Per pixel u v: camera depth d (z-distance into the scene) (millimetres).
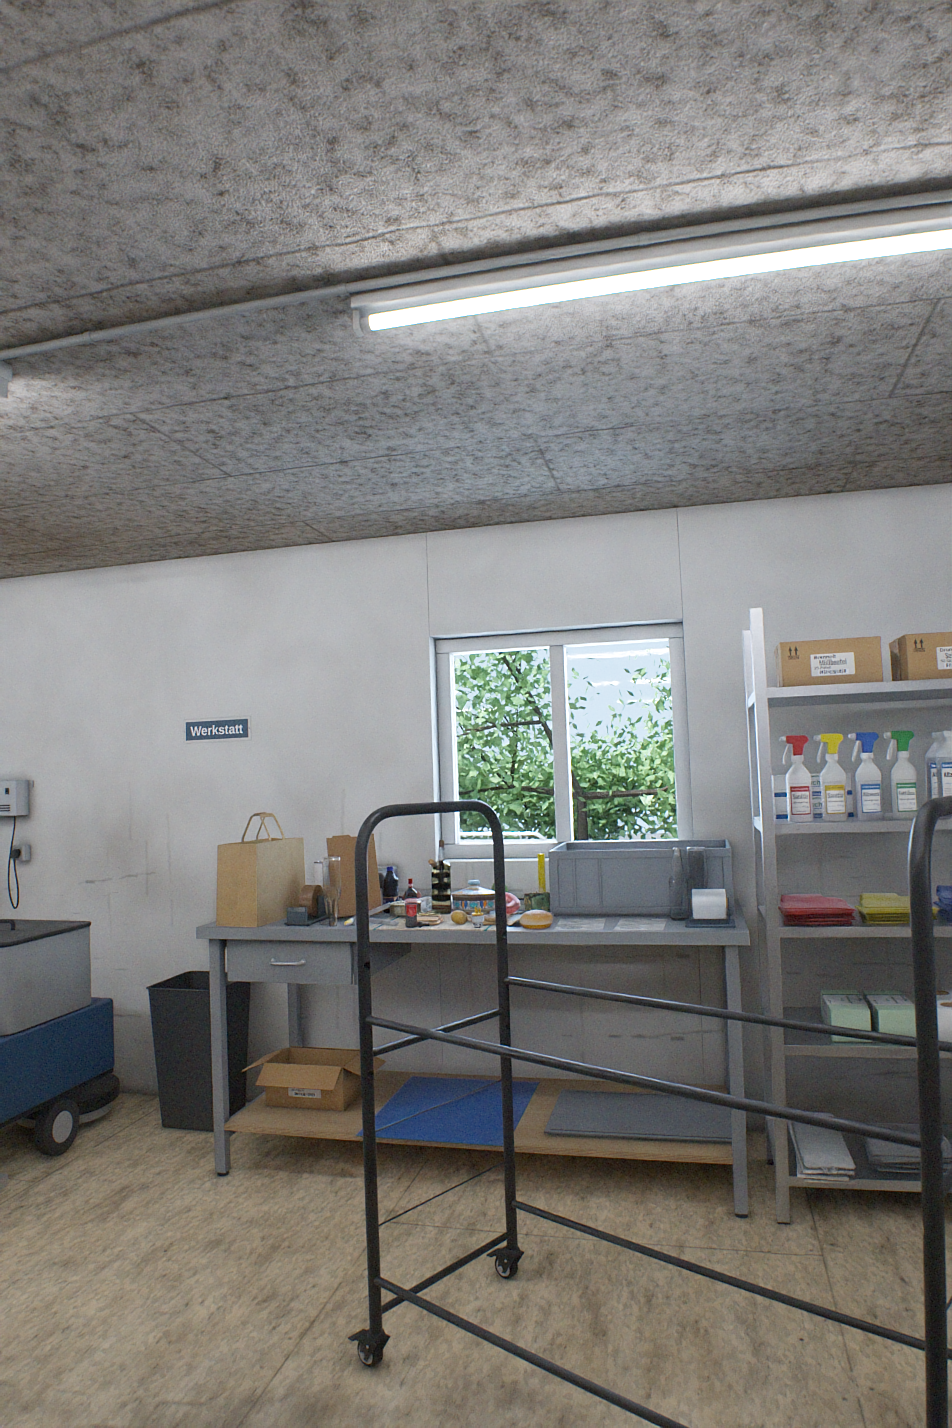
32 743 4078
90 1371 1951
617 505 3388
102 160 1395
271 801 3768
